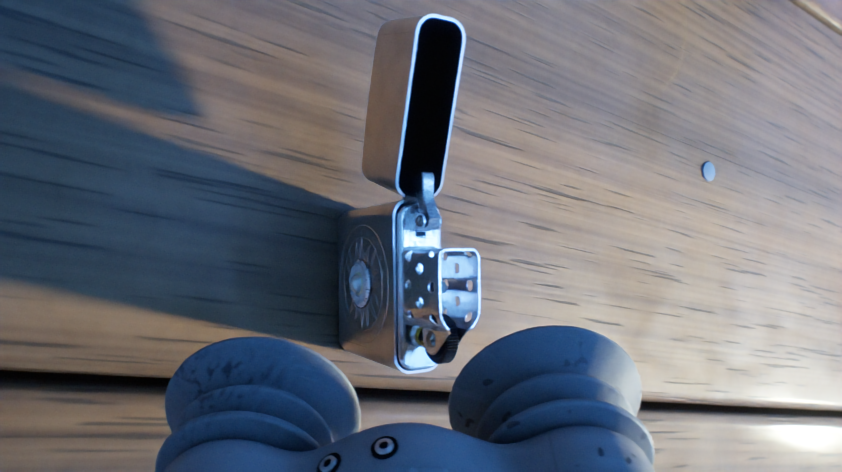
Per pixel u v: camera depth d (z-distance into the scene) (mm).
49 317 121
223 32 141
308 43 152
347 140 157
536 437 75
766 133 260
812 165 280
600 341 87
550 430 75
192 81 137
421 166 136
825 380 278
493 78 183
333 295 153
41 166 121
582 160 201
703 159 236
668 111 226
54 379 129
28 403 119
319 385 88
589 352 86
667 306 221
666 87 226
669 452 218
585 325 199
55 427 120
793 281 267
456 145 175
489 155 181
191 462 72
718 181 241
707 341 233
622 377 88
